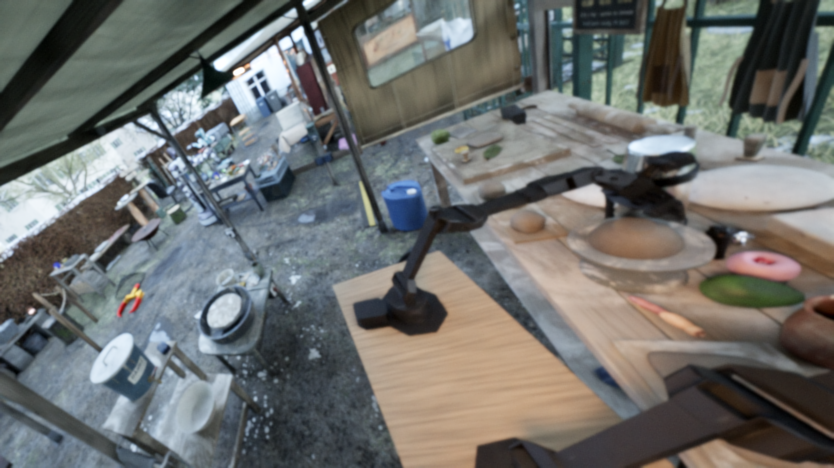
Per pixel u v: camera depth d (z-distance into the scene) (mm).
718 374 363
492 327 789
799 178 622
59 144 1565
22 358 4197
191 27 912
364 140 4210
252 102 12077
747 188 656
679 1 2601
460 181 1266
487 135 1338
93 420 2480
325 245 2689
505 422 631
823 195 593
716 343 528
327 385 1631
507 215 986
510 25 1829
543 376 656
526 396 645
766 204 630
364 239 2459
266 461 1487
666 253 592
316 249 2715
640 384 545
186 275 3805
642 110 1208
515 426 618
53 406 1176
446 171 1376
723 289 550
